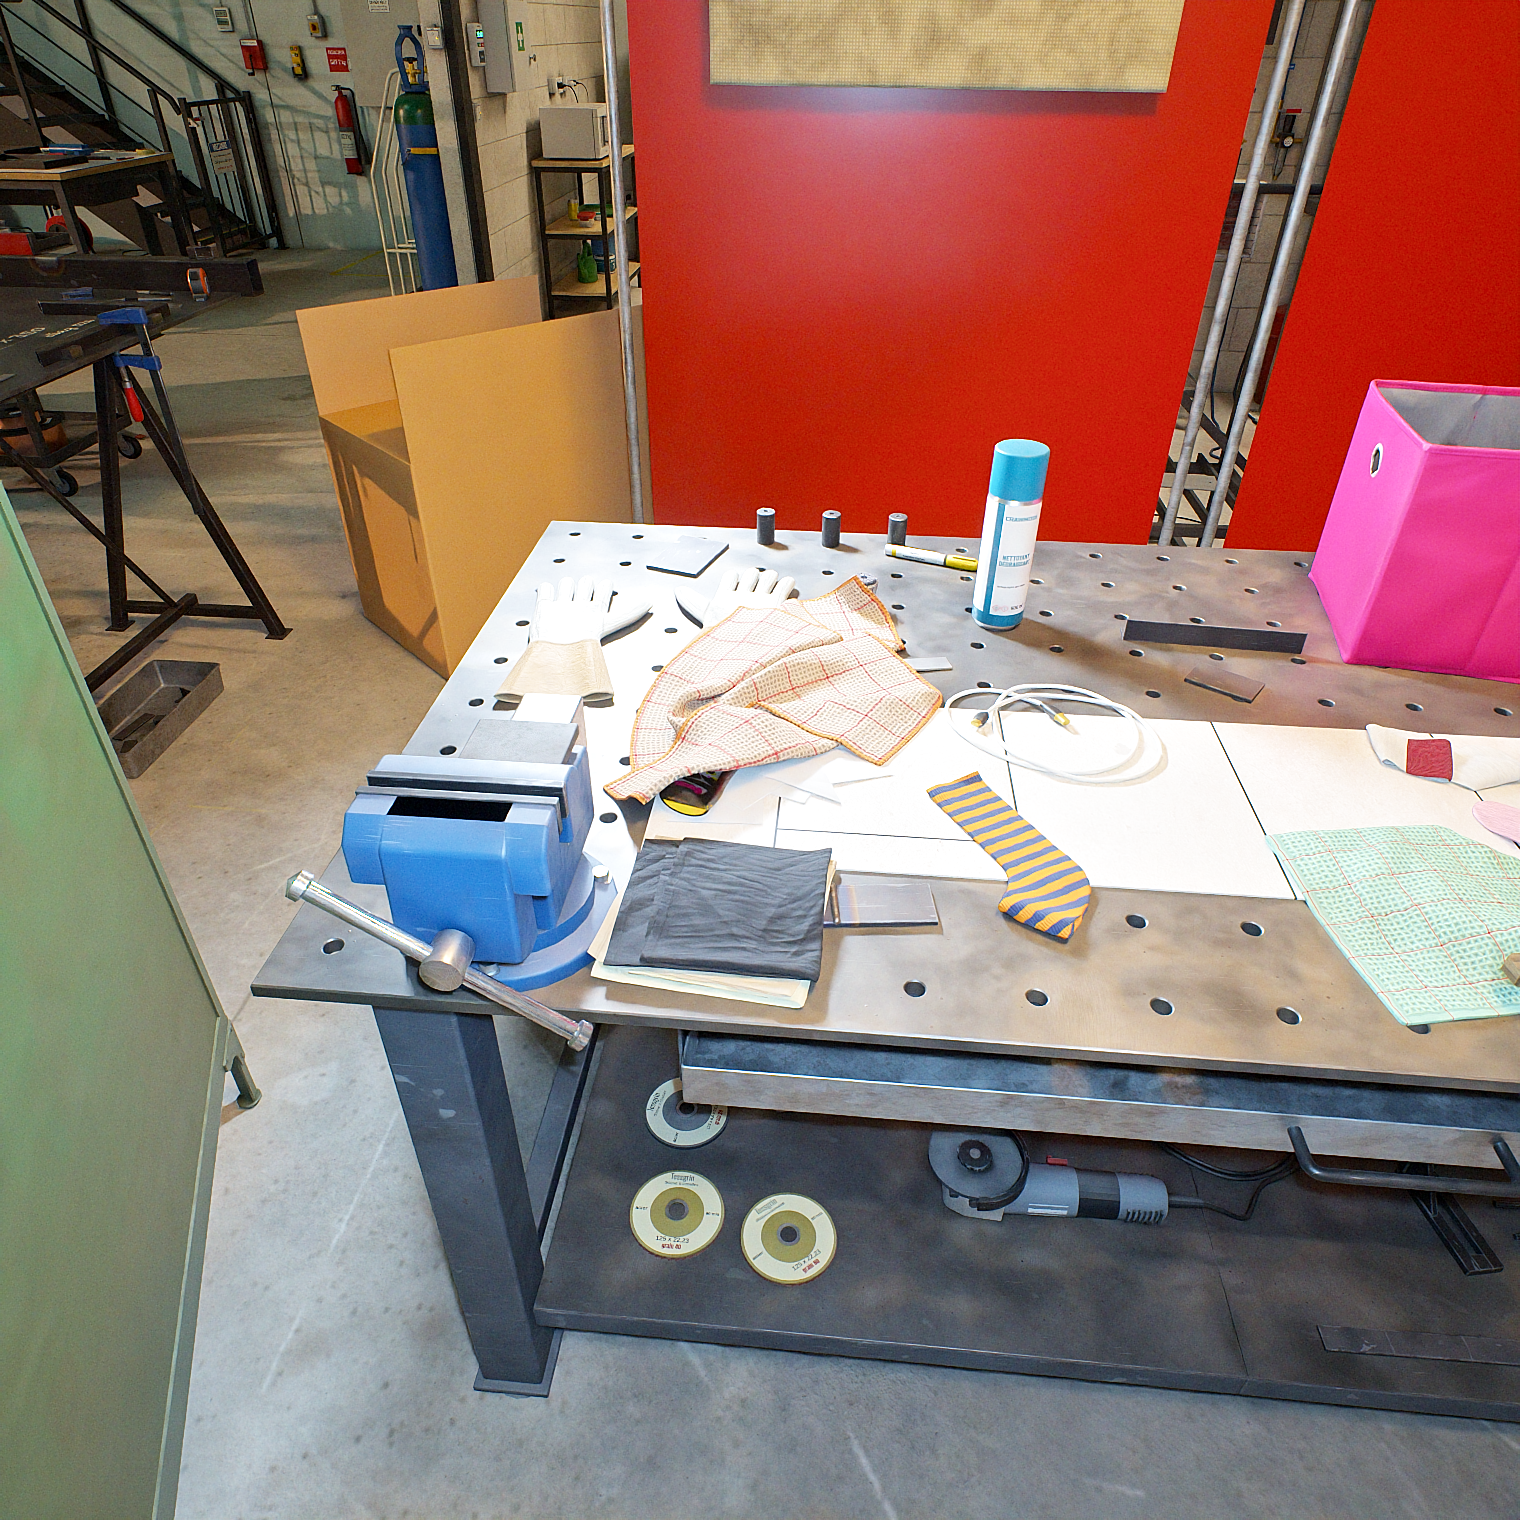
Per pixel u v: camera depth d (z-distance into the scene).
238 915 2.151
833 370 2.393
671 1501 1.301
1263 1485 1.319
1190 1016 0.845
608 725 1.191
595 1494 1.307
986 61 2.001
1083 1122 0.978
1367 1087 1.032
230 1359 1.437
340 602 3.314
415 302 2.913
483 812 0.746
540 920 0.861
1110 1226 1.385
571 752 0.923
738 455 2.527
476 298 3.025
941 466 2.497
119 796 1.386
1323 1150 0.969
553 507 2.882
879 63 2.018
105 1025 1.205
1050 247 2.209
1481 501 1.172
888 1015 0.844
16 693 1.126
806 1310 1.292
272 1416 1.378
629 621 1.372
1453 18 1.932
